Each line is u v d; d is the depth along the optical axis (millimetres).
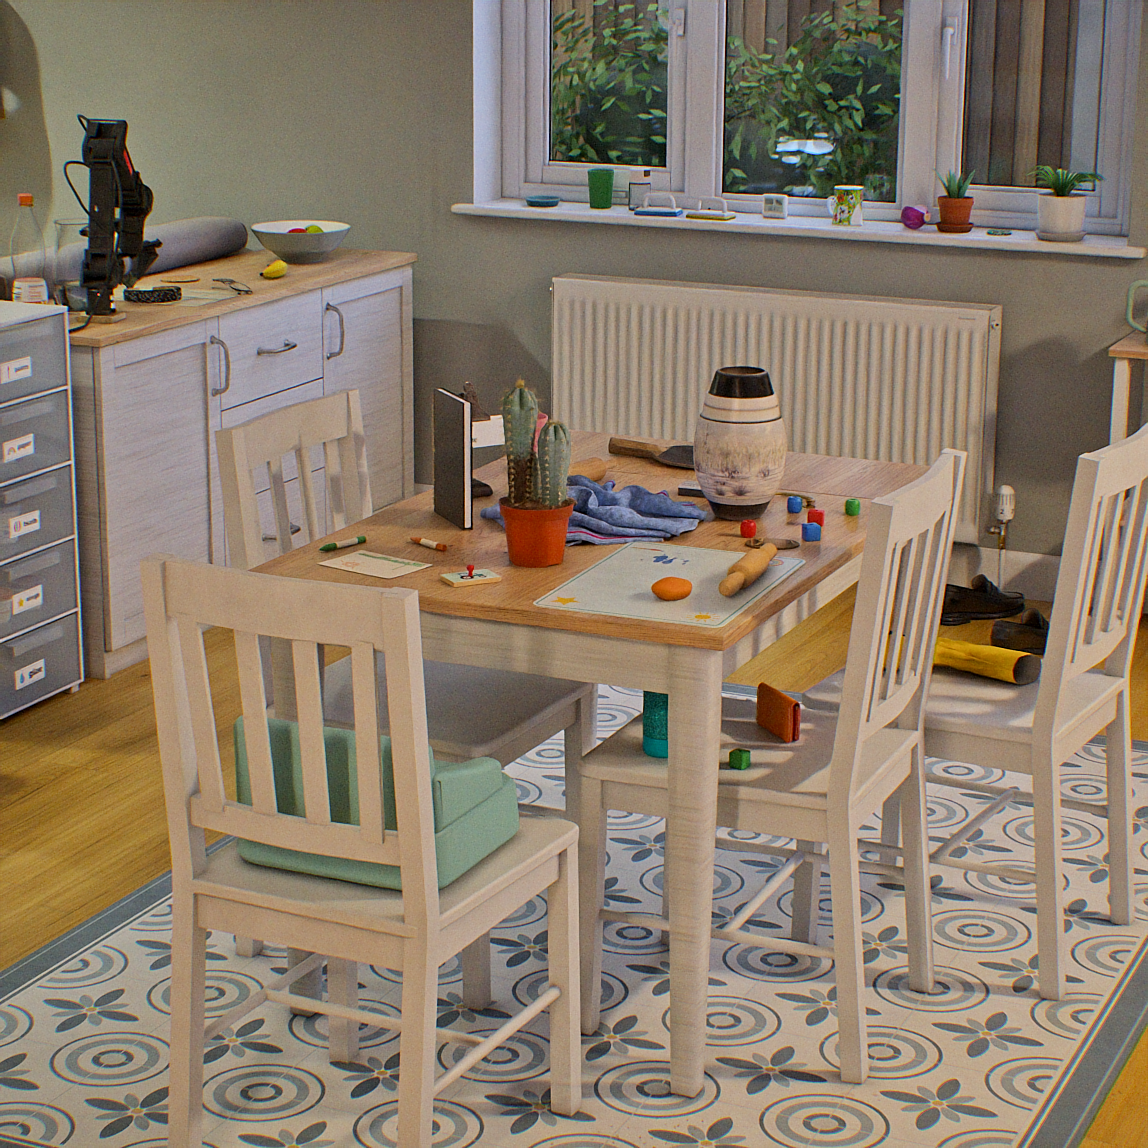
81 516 5865
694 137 6953
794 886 4467
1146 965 4420
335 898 3492
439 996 4277
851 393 6625
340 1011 3737
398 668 3274
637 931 4546
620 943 4495
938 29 6609
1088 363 6476
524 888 3667
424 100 7074
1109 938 4531
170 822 3541
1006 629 6095
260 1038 4117
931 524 3925
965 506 6560
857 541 4210
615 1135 3808
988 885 4766
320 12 7143
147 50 7403
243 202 7389
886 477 4663
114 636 5922
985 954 4460
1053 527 6614
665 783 3979
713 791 3821
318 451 6684
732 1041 4119
